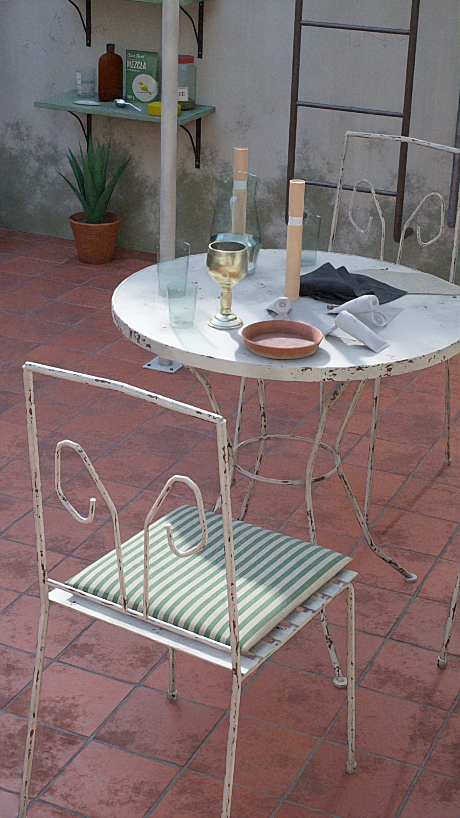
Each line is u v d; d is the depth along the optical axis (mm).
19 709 2747
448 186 5005
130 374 4399
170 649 2733
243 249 2653
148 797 2515
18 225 5834
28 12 5464
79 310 4945
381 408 4208
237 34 5136
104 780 2555
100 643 2973
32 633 3001
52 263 5444
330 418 4126
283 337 2656
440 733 2720
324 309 2827
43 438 3933
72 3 5229
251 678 2872
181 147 5392
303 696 2818
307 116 5134
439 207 5046
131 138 5469
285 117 5171
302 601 2297
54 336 4695
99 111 5143
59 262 5459
